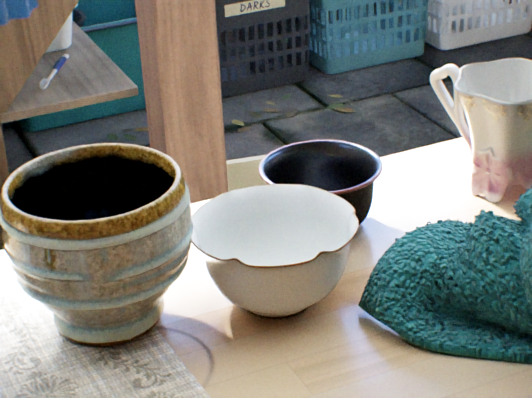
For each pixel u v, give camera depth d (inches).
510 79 27.43
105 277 20.49
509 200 26.83
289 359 21.64
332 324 22.61
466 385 20.67
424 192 27.39
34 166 22.46
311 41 143.17
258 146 116.88
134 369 21.43
